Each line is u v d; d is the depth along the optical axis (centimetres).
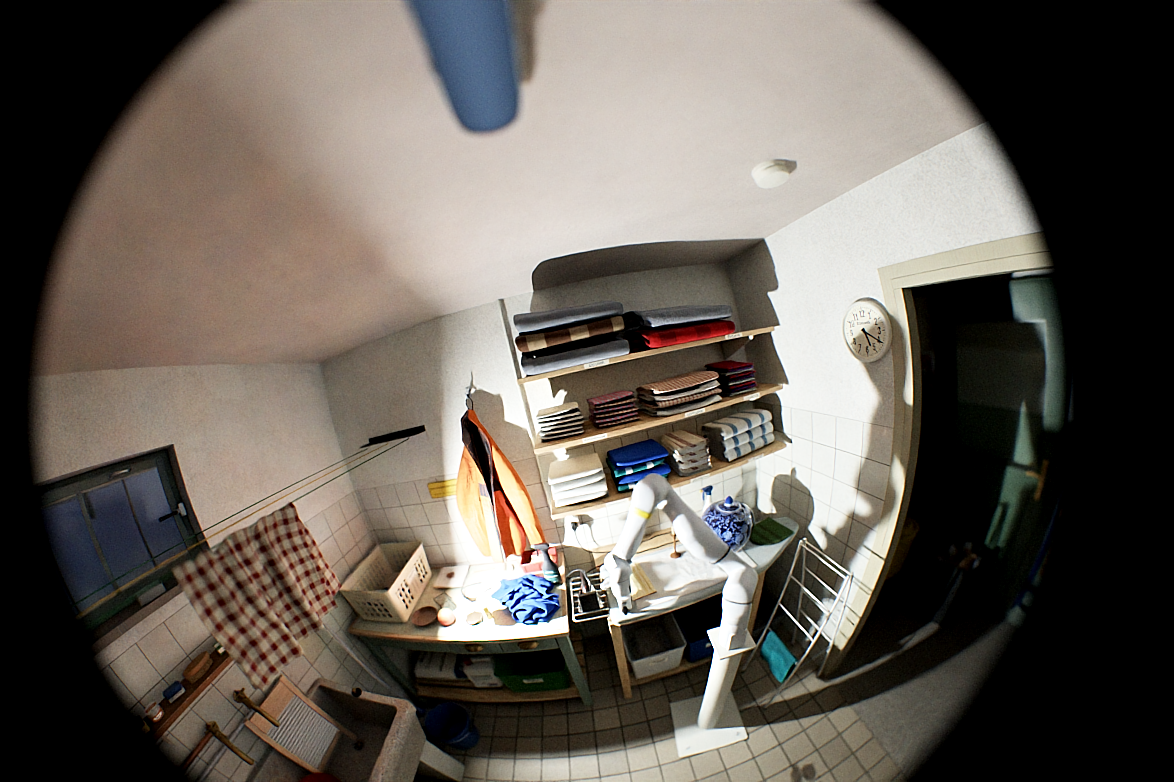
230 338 59.9
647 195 62.4
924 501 81.8
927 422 149.6
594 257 107.6
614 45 17.3
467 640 96.5
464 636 98.7
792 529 106.1
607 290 139.2
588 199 62.2
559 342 102.5
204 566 24.5
